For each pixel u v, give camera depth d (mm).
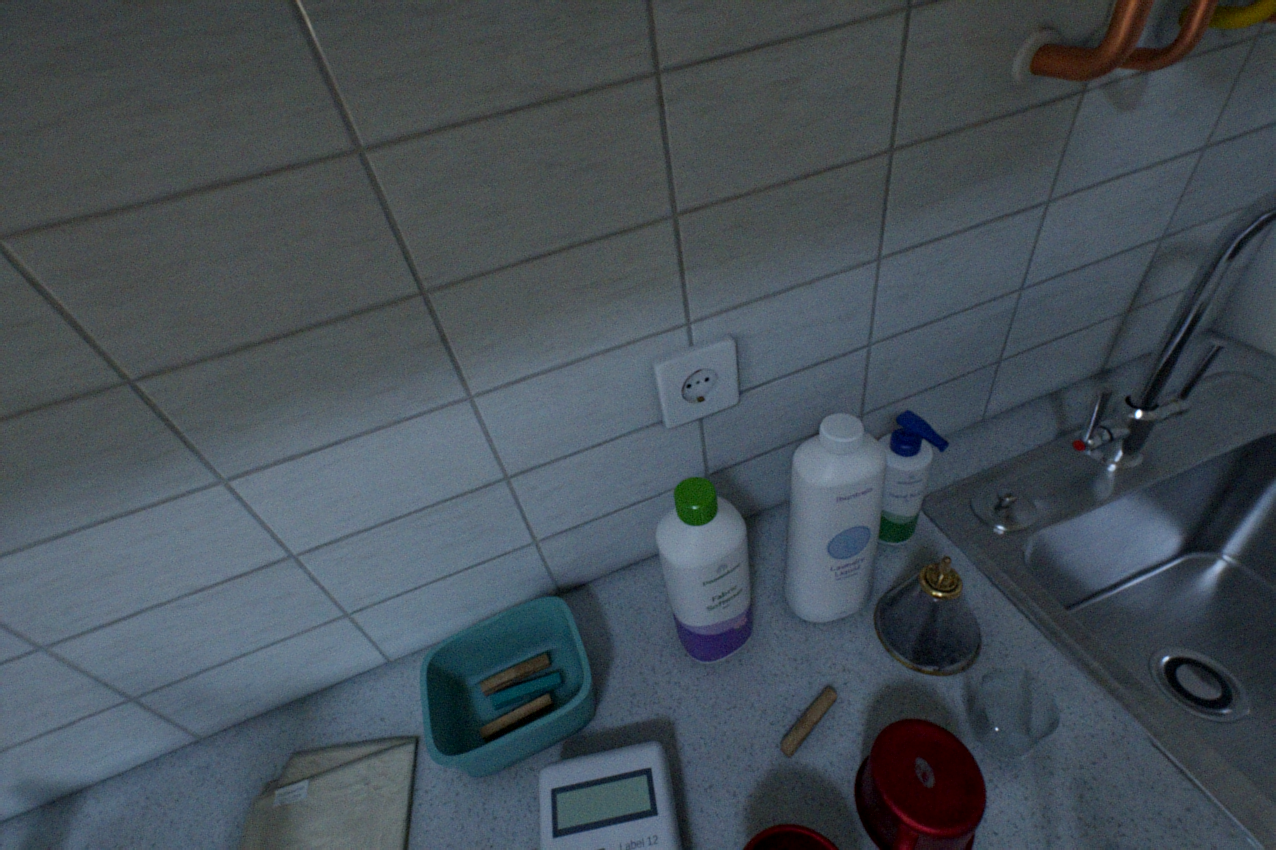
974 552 635
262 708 617
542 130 387
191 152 331
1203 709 686
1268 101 614
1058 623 567
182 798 572
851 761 507
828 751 516
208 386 407
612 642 625
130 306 364
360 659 626
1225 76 573
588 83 381
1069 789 471
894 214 530
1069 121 538
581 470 578
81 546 444
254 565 508
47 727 533
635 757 488
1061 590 753
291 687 614
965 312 642
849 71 437
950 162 518
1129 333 782
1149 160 604
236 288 378
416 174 376
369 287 407
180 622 516
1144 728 492
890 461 587
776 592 640
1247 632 743
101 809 577
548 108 381
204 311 379
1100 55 430
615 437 569
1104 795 465
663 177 435
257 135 336
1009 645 560
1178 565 819
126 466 420
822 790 495
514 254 429
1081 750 489
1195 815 449
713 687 573
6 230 324
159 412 406
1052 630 561
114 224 338
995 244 597
